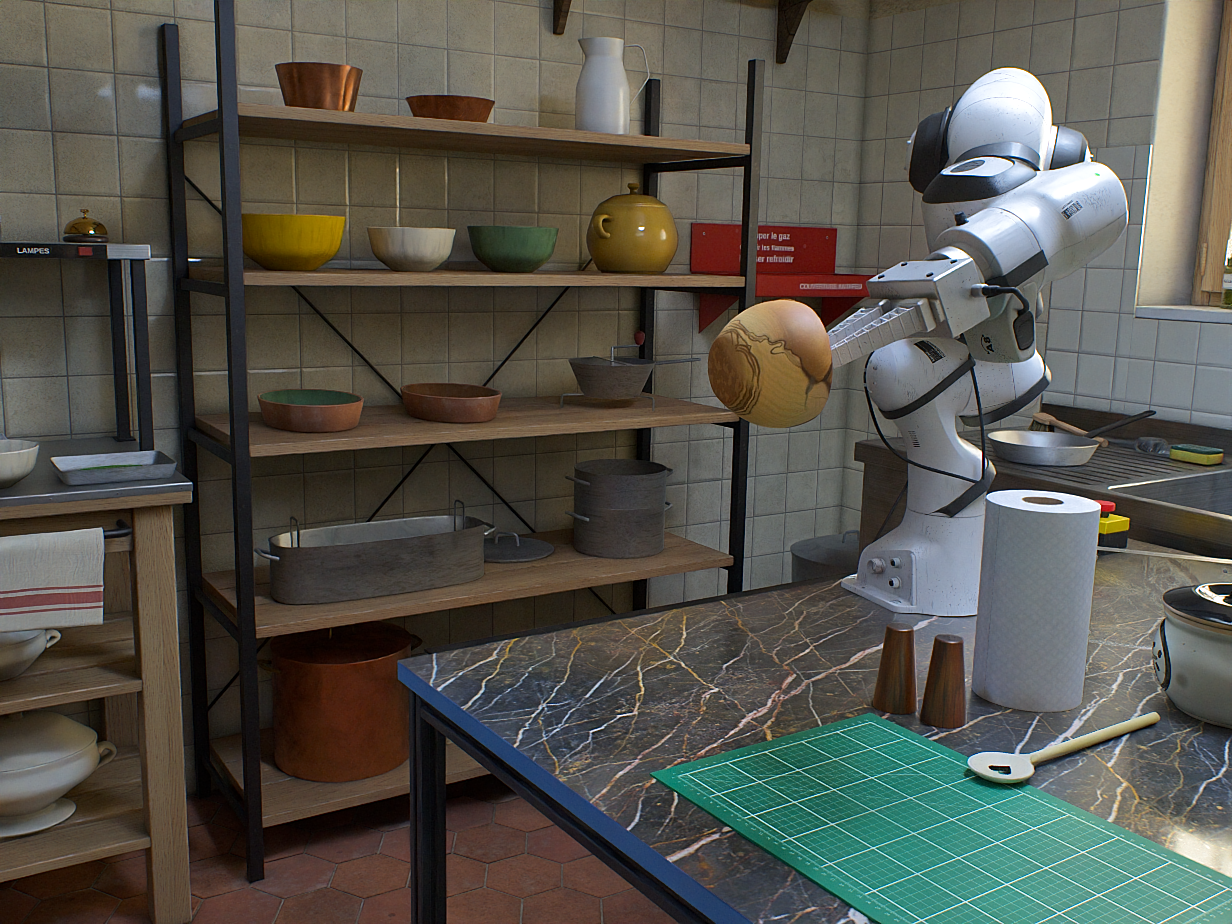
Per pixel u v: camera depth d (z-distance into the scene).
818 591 1.796
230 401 2.353
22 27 2.460
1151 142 2.906
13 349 2.549
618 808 1.087
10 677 2.242
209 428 2.639
